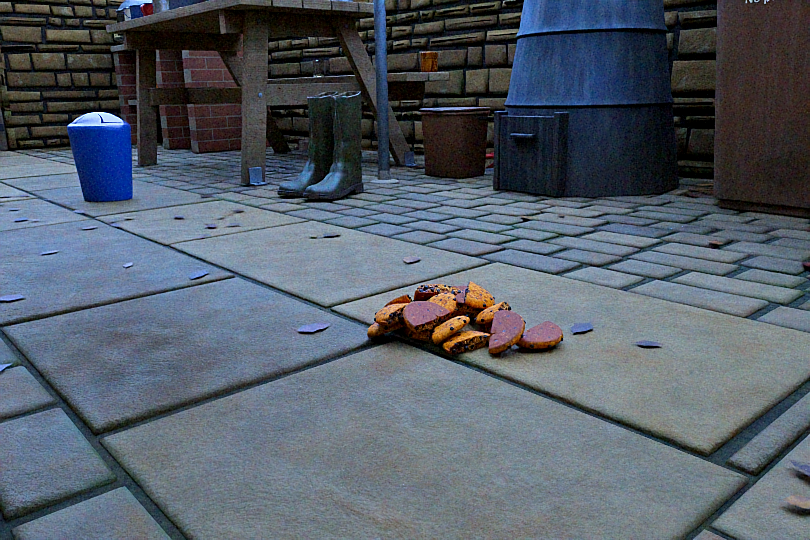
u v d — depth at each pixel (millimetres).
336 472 705
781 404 845
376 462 722
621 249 1620
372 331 1068
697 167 2788
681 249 1610
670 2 2744
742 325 1094
